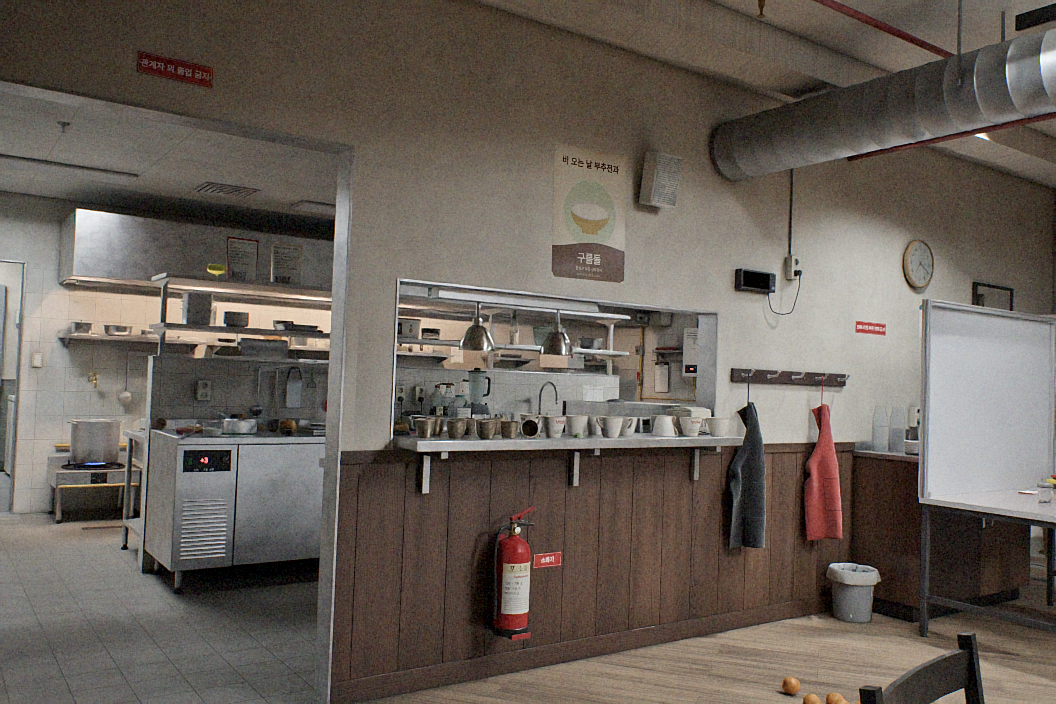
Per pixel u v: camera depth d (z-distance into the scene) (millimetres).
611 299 4042
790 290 4773
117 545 6009
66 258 6927
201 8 3000
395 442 3381
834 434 4985
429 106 3505
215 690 3380
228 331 5476
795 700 3504
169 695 3311
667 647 4146
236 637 4055
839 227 5026
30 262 7166
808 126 3930
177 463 4727
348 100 3306
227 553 4875
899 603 4821
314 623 4326
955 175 5738
